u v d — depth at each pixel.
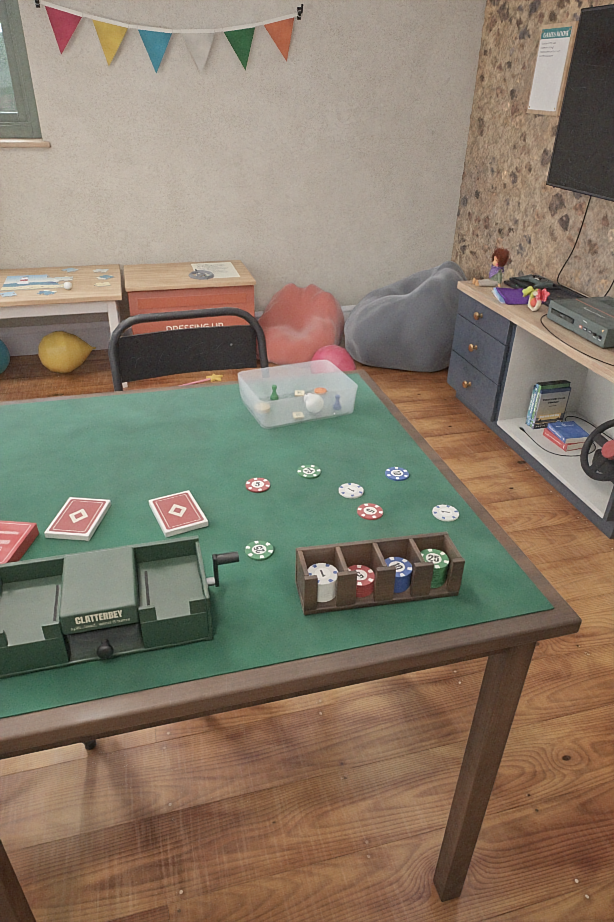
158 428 1.158
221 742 1.433
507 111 3.030
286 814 1.296
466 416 2.862
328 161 3.295
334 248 3.540
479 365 2.671
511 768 1.393
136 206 3.166
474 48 3.201
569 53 2.551
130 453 1.079
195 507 0.932
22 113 2.988
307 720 1.487
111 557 0.731
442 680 1.594
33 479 1.004
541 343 2.480
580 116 2.357
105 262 3.262
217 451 1.091
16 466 1.036
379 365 3.291
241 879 1.189
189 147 3.093
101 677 0.677
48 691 0.660
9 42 2.842
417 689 1.569
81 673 0.681
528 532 2.129
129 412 1.210
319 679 0.693
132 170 3.079
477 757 0.941
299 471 1.034
